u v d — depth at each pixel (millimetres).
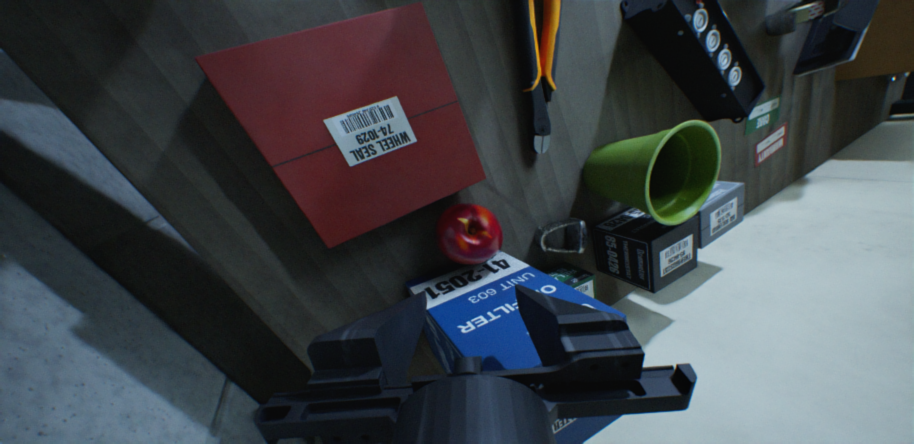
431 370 413
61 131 381
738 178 593
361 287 339
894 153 680
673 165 397
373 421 127
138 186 240
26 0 193
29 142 325
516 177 382
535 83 335
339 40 234
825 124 677
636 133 446
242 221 275
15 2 192
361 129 257
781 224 595
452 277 346
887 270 445
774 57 531
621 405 127
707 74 407
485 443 90
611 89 405
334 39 233
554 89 348
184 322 379
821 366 364
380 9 273
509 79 342
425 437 96
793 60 558
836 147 732
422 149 284
